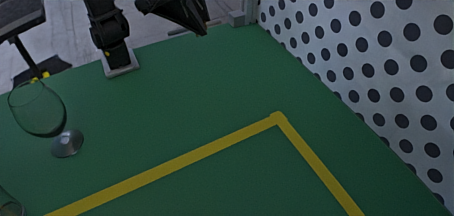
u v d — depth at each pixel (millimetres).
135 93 565
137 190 422
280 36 682
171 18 304
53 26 2389
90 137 486
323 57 566
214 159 464
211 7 2624
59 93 560
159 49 670
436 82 356
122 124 509
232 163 459
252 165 458
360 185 438
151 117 522
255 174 447
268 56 662
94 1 460
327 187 434
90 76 598
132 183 429
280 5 631
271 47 688
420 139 416
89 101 546
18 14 1150
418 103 397
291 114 538
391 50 408
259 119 527
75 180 428
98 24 482
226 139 492
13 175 425
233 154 471
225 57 655
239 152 475
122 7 2613
